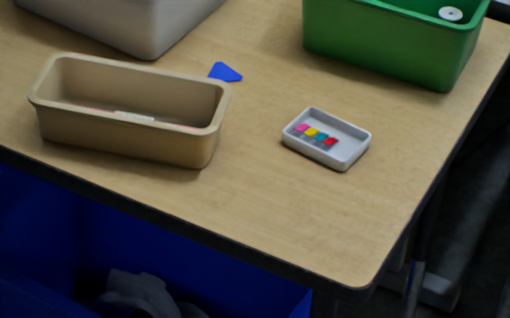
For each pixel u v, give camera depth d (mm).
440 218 2521
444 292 2295
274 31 1708
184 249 2122
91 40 1667
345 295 1357
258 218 1421
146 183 1455
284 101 1590
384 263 1382
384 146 1533
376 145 1533
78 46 1655
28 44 1652
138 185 1451
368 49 1622
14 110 1544
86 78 1533
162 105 1532
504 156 2685
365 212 1439
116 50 1653
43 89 1489
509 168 2655
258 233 1402
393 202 1455
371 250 1392
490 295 2364
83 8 1635
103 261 2259
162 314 1983
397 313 2315
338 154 1510
